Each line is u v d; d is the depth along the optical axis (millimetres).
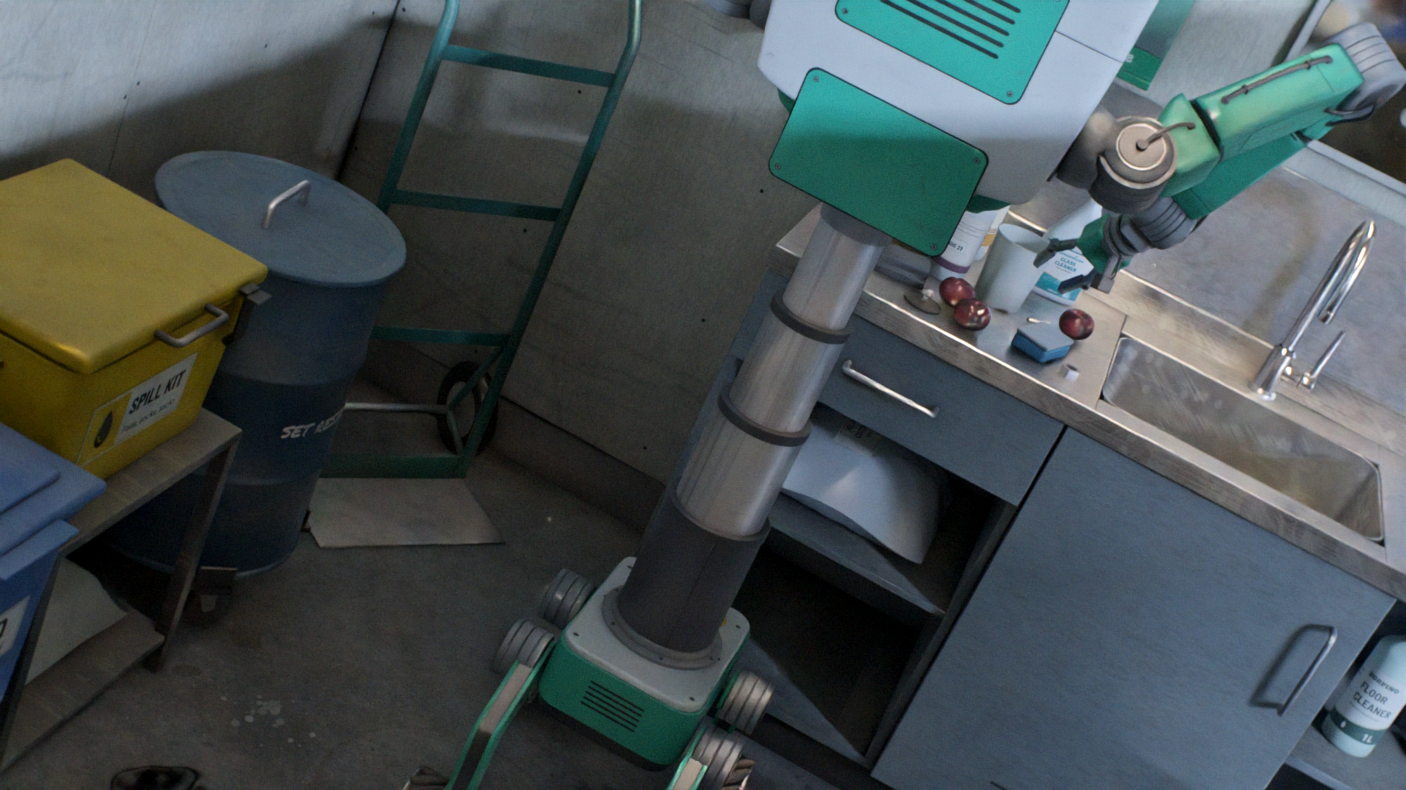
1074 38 2248
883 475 3241
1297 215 3273
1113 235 2747
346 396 3024
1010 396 2974
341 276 2806
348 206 3029
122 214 2592
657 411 3785
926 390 3014
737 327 3670
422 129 3734
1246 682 3015
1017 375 2947
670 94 3552
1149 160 2380
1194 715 3061
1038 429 2978
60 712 2677
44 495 2174
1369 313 3291
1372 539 2945
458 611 3399
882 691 3510
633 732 2751
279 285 2764
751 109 3514
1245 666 3006
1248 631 2985
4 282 2322
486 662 3303
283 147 3492
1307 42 3162
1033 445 2990
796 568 3774
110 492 2504
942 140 2356
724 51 3492
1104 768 3142
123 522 2967
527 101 3645
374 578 3383
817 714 3358
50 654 2700
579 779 3131
